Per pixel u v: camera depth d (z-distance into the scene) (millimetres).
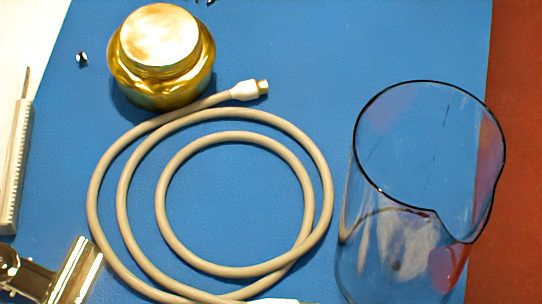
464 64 748
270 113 724
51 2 781
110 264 651
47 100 728
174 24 704
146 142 703
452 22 769
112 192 690
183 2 776
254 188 693
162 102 710
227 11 771
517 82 1855
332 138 714
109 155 697
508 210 1717
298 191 692
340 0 778
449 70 745
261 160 704
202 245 670
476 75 743
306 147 704
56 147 708
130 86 698
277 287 655
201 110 725
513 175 1753
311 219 674
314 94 733
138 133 708
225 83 737
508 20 1931
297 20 768
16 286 636
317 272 661
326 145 711
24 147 692
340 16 770
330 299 651
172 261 664
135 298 650
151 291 645
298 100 730
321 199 689
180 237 673
